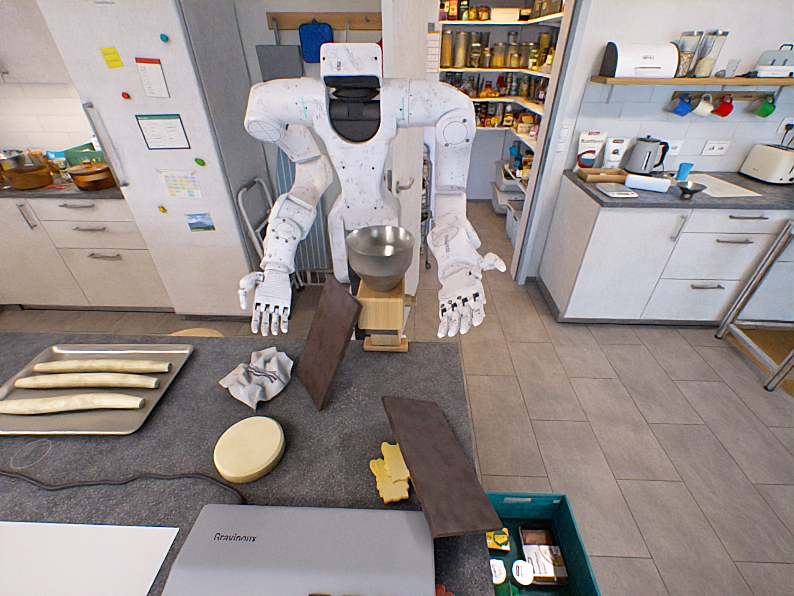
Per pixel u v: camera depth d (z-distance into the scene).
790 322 2.438
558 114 2.198
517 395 1.976
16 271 2.333
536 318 2.543
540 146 2.403
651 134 2.292
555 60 2.177
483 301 0.562
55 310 2.600
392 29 1.286
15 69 1.891
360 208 0.956
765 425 1.824
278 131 0.868
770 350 2.280
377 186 0.913
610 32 2.008
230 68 1.938
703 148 2.327
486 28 3.482
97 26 1.532
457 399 0.830
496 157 4.163
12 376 0.883
